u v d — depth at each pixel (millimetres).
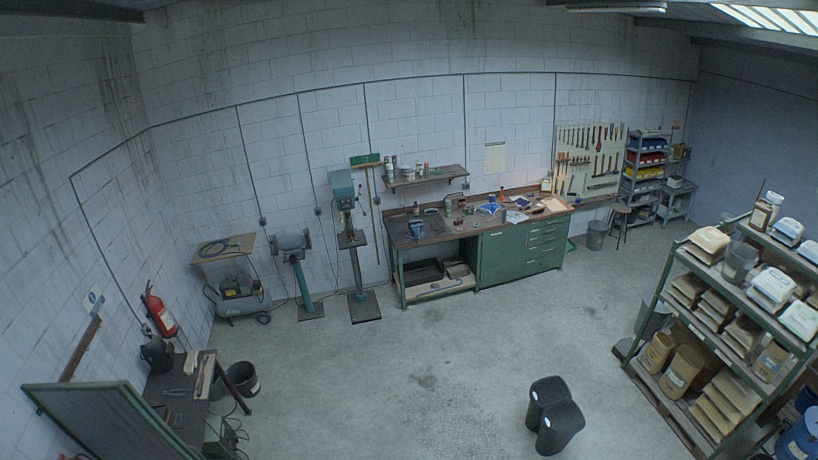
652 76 4042
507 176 4227
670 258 2195
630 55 3819
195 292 3601
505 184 4272
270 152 3433
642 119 4338
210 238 3676
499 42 3435
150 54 2638
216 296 4029
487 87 3648
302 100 3278
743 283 1687
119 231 2269
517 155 4128
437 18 3186
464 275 4174
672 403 2232
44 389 1006
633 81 4013
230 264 3884
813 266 1625
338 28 3034
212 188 3433
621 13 3552
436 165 3946
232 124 3198
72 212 1700
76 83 1746
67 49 1601
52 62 1460
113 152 2276
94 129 2003
